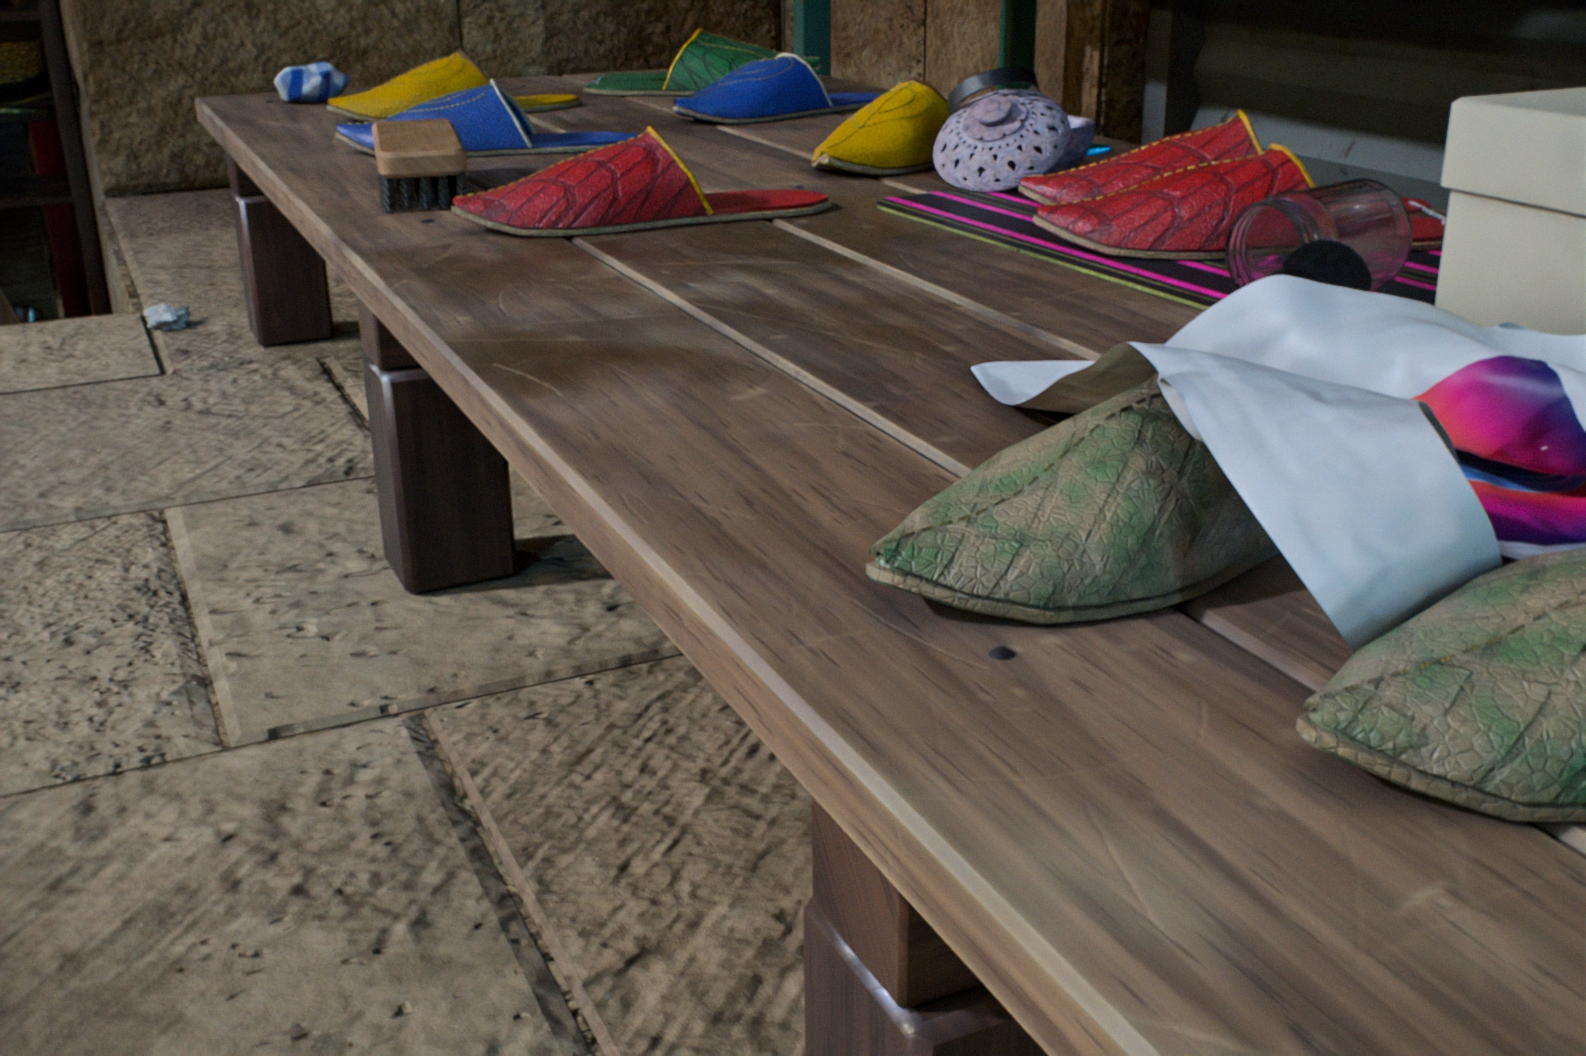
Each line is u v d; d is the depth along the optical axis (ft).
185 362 5.551
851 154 3.969
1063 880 1.192
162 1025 2.316
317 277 5.700
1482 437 1.854
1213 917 1.147
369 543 4.005
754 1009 2.334
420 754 3.033
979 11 7.781
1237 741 1.380
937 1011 1.512
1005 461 1.733
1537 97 2.257
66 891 2.629
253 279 5.616
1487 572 1.476
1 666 3.394
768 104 4.947
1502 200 2.198
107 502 4.294
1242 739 1.383
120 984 2.404
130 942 2.500
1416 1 5.893
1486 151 2.191
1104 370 1.870
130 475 4.490
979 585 1.582
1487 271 2.241
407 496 3.606
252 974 2.422
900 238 3.329
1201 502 1.647
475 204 3.383
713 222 3.506
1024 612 1.584
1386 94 6.055
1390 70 6.066
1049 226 3.167
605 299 2.870
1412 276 2.934
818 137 4.649
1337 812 1.274
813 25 6.575
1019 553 1.587
